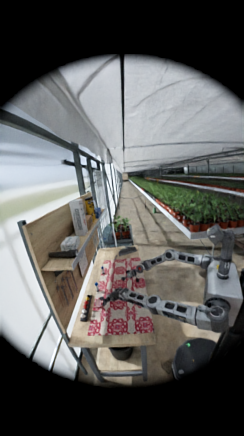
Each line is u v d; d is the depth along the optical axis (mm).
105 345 881
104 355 1308
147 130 2981
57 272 839
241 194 6074
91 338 925
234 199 8171
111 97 1499
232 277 787
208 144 5077
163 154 7558
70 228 1155
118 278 1521
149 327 971
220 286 740
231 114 2050
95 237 1959
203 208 3181
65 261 770
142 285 1389
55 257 820
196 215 2899
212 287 755
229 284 741
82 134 1813
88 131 2179
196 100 1652
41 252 737
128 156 7100
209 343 1273
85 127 2001
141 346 958
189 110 1985
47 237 811
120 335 935
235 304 663
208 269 933
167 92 1462
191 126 2806
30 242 657
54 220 911
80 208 1040
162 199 5351
